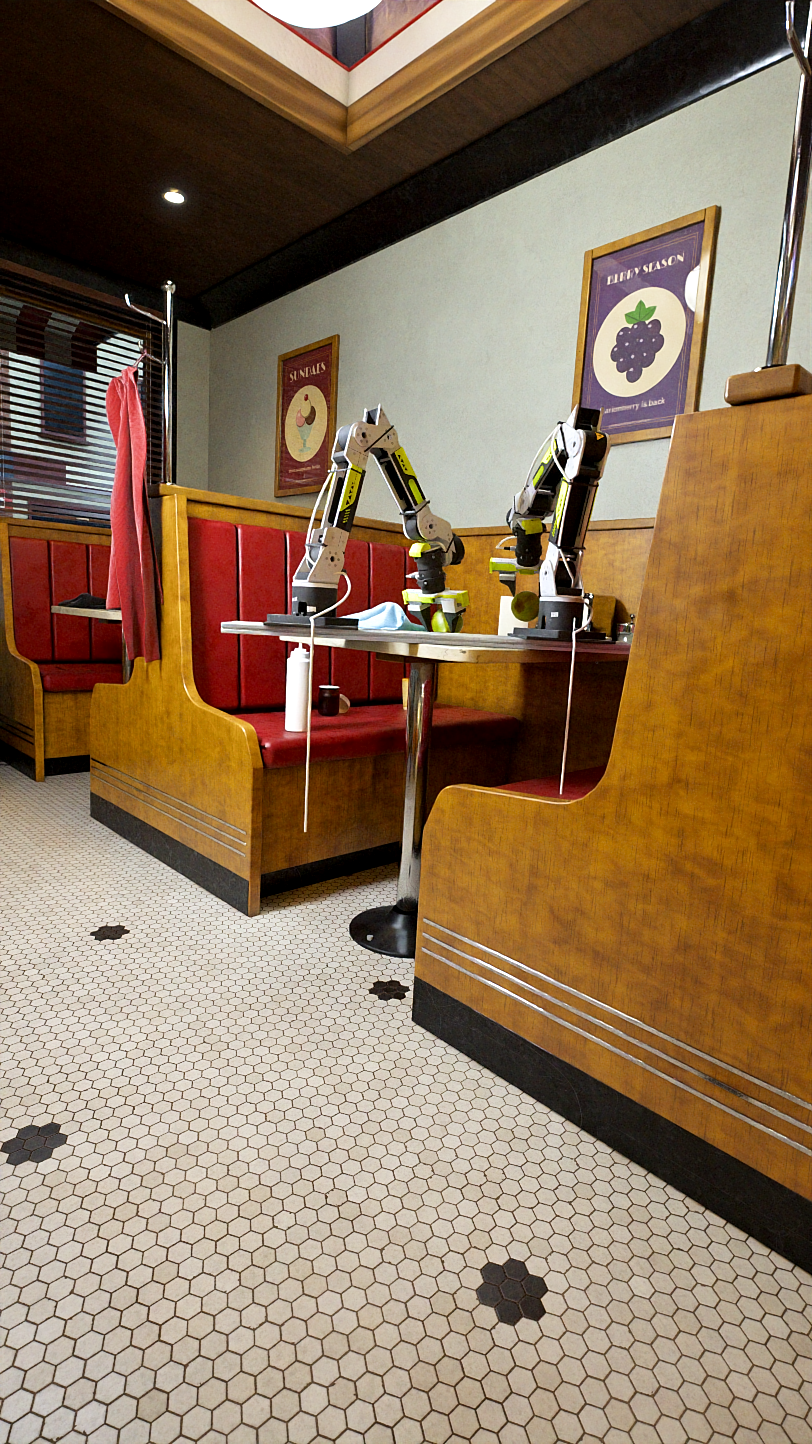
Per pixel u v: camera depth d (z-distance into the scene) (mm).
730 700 960
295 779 1989
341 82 2427
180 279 3581
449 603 1663
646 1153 1093
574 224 2328
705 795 993
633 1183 1072
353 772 2131
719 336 2026
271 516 2349
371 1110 1196
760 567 922
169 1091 1214
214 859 2008
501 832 1258
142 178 2731
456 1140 1139
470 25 2057
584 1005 1158
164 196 2819
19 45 2096
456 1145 1128
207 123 2393
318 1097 1220
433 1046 1381
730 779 967
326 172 2627
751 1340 845
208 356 3991
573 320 2354
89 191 2840
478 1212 1004
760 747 936
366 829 2201
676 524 997
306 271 3269
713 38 1892
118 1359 785
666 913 1046
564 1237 971
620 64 2026
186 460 3993
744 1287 913
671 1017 1051
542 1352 818
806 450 875
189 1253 916
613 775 1093
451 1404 759
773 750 925
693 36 1902
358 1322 840
